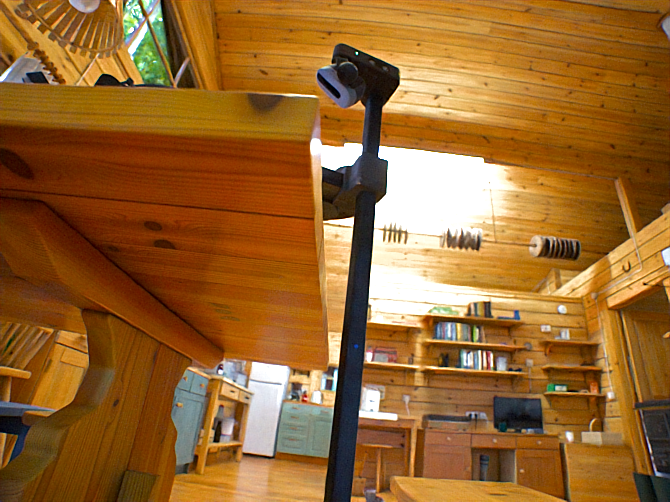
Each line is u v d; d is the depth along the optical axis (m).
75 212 0.349
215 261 0.419
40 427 0.395
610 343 3.919
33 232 0.332
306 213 0.308
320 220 0.375
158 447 0.630
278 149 0.242
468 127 4.225
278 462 5.002
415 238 5.323
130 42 2.465
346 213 0.988
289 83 4.082
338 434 0.629
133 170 0.276
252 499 2.373
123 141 0.246
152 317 0.573
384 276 5.845
